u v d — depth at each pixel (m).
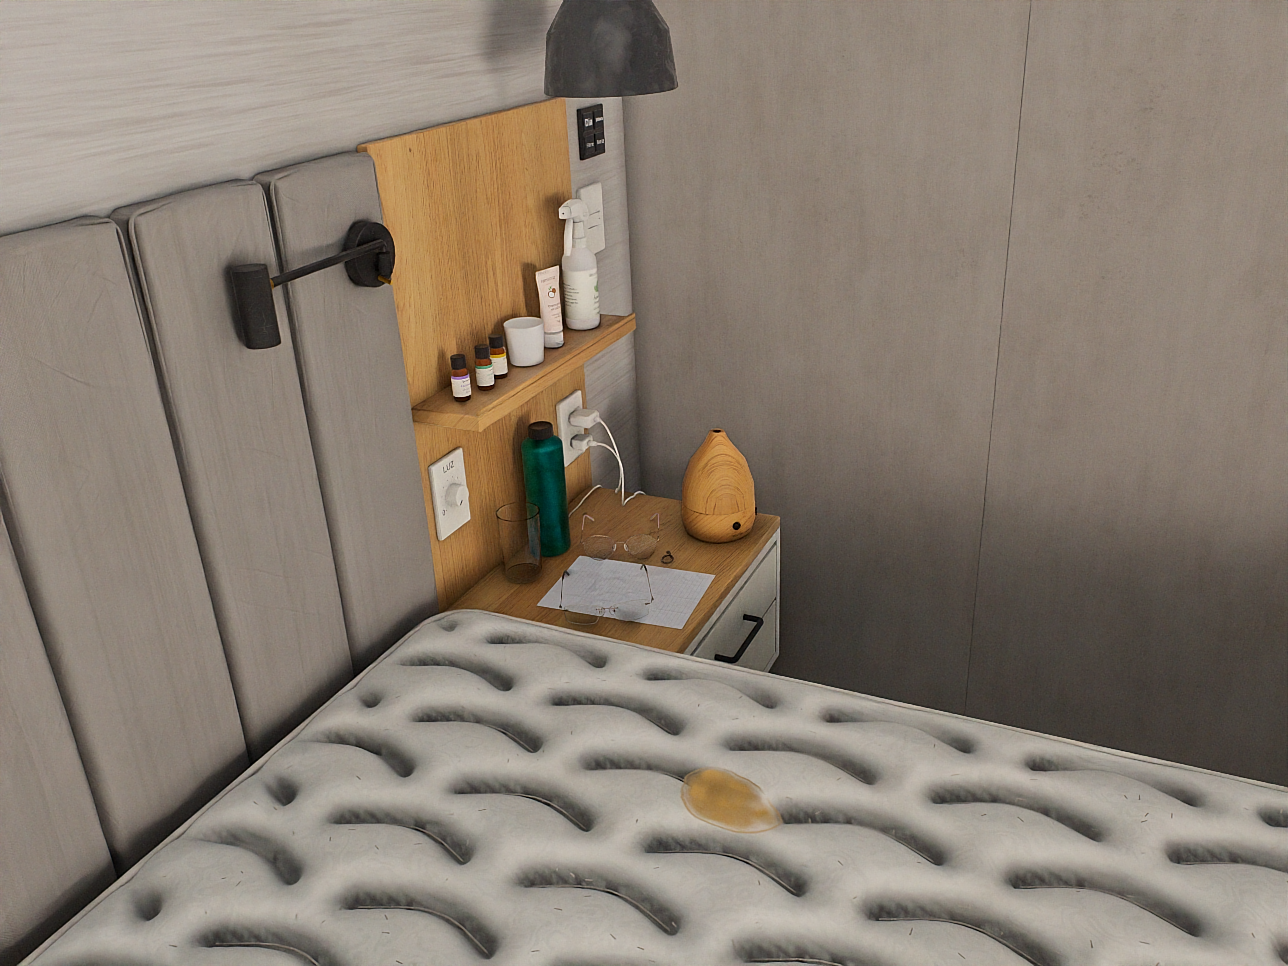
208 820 1.224
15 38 1.006
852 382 2.102
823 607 2.330
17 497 1.030
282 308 1.302
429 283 1.587
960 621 2.207
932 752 1.262
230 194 1.204
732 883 1.099
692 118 2.029
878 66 1.859
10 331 0.998
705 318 2.179
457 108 1.618
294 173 1.294
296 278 1.255
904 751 1.266
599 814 1.207
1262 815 1.167
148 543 1.164
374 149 1.440
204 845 1.183
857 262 2.006
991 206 1.871
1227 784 1.196
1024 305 1.913
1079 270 1.853
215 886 1.122
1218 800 1.177
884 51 1.845
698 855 1.144
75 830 1.137
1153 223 1.778
